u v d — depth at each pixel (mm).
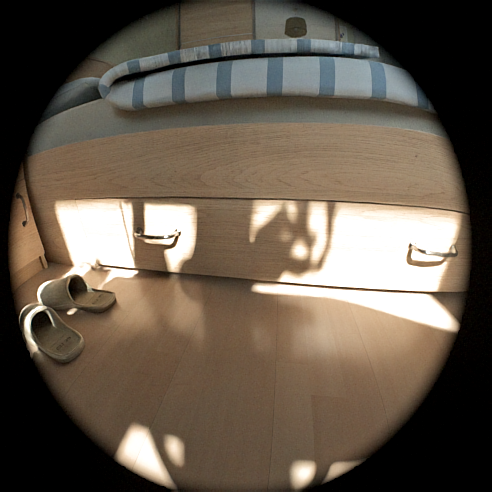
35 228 641
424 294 533
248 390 344
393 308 498
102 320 489
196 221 555
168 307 534
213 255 588
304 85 386
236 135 449
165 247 608
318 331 452
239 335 451
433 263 476
